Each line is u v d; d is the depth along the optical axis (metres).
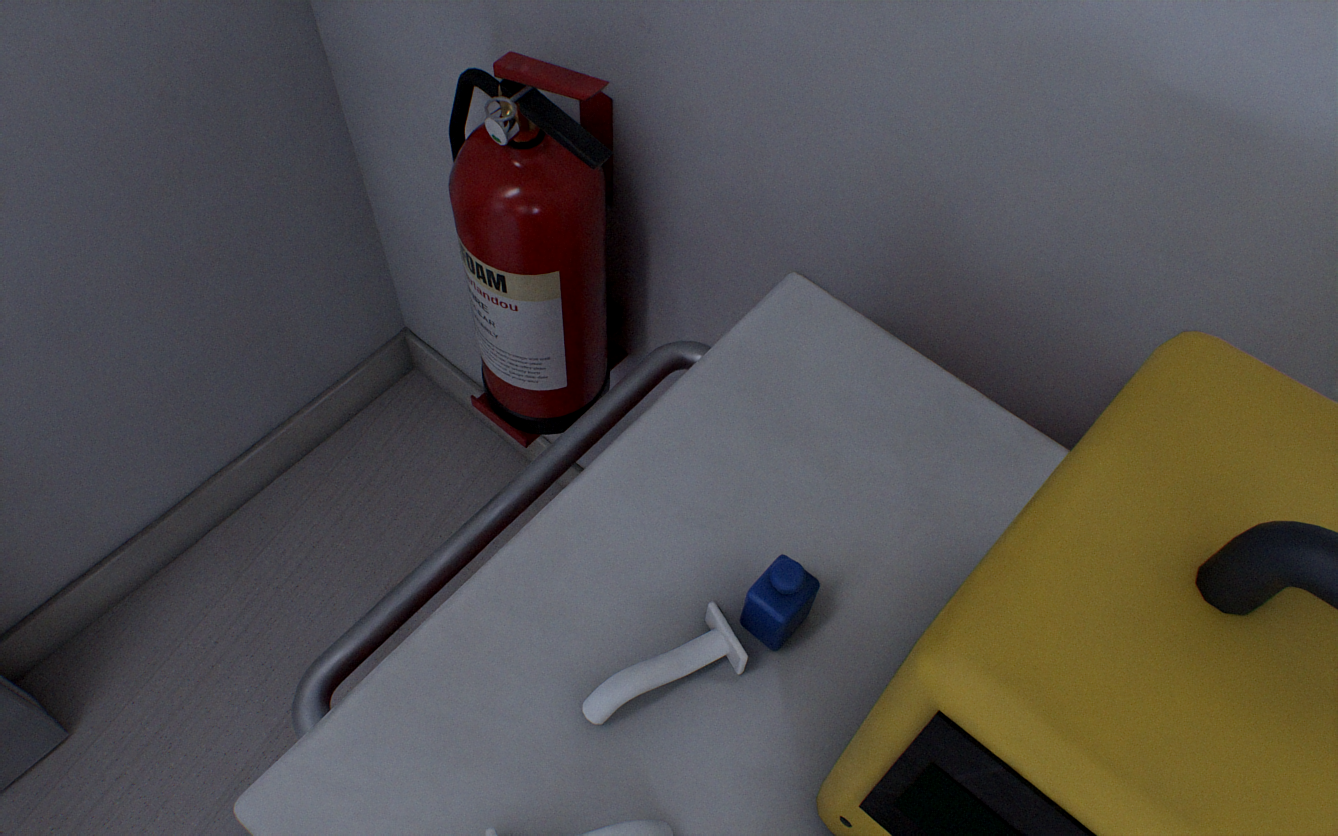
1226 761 0.383
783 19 0.824
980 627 0.403
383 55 1.280
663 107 0.988
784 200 0.957
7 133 1.138
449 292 1.624
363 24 1.265
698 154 0.997
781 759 0.635
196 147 1.314
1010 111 0.743
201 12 1.218
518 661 0.657
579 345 1.165
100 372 1.410
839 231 0.935
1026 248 0.810
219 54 1.265
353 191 1.560
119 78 1.191
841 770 0.542
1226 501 0.432
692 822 0.616
